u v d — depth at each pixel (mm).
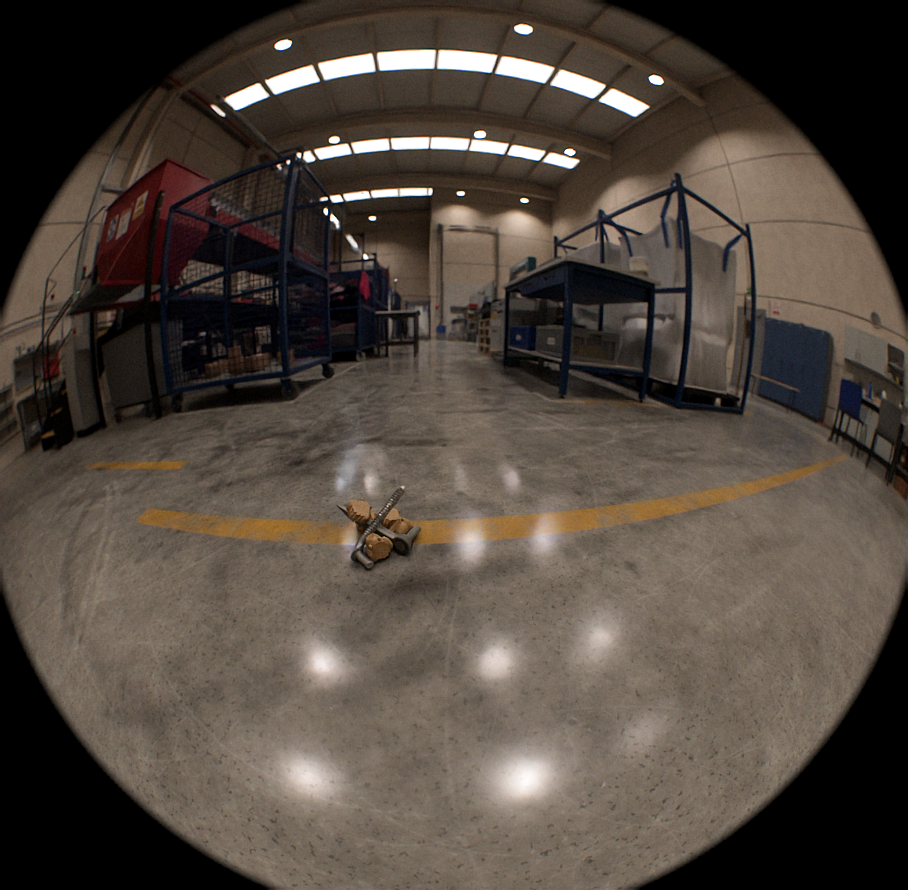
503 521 631
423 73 3590
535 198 12997
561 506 681
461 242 14003
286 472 820
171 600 322
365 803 134
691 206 4472
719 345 1758
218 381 1586
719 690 194
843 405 1060
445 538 578
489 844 89
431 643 357
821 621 159
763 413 2162
